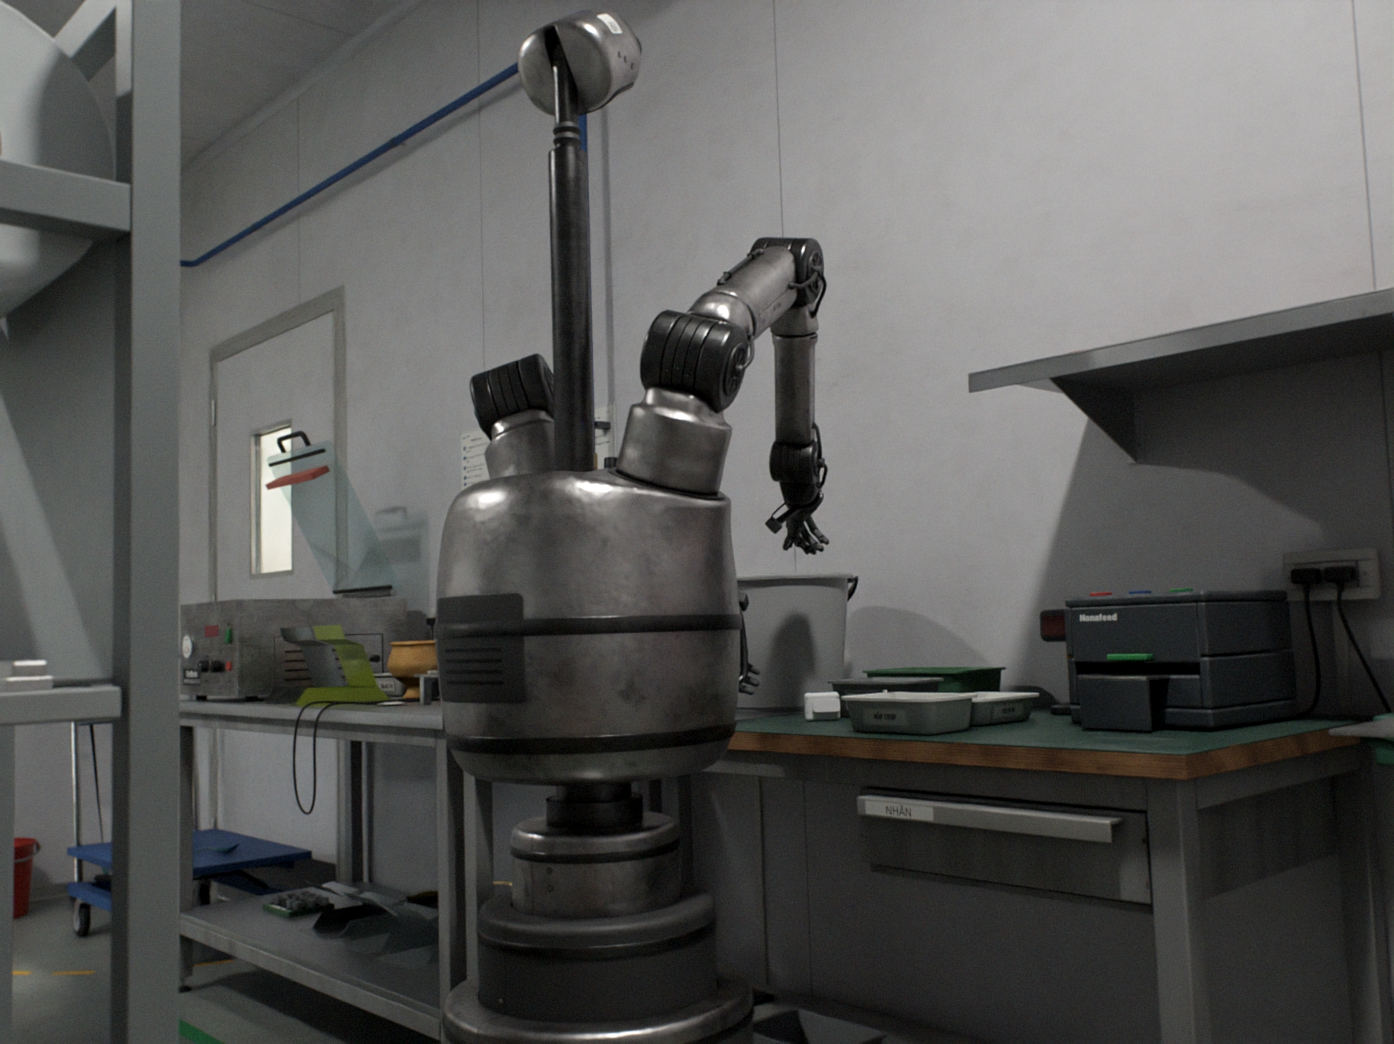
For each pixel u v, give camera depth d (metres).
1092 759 1.451
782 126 2.703
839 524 2.549
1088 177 2.161
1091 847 1.473
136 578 1.010
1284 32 1.923
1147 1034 2.033
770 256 1.771
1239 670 1.664
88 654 1.114
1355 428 1.830
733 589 1.639
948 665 2.342
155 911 0.999
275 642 3.377
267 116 4.649
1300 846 1.688
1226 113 1.986
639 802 1.633
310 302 4.341
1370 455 1.813
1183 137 2.037
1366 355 1.822
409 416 3.826
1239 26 1.975
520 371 1.791
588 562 1.486
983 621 2.288
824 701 2.009
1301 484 1.883
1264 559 1.920
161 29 1.061
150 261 1.039
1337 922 1.826
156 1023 0.993
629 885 1.550
